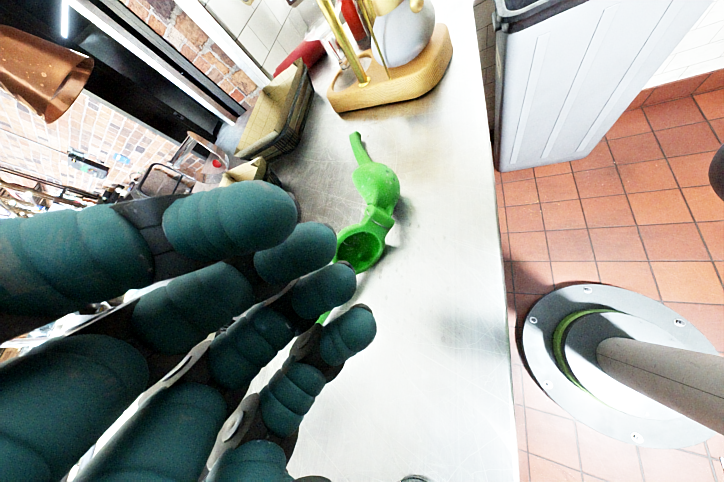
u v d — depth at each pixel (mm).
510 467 117
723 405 282
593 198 854
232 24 500
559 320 749
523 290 875
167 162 490
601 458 615
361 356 189
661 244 706
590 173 889
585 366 615
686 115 782
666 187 747
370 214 173
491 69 827
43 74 297
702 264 642
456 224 186
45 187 3543
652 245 717
